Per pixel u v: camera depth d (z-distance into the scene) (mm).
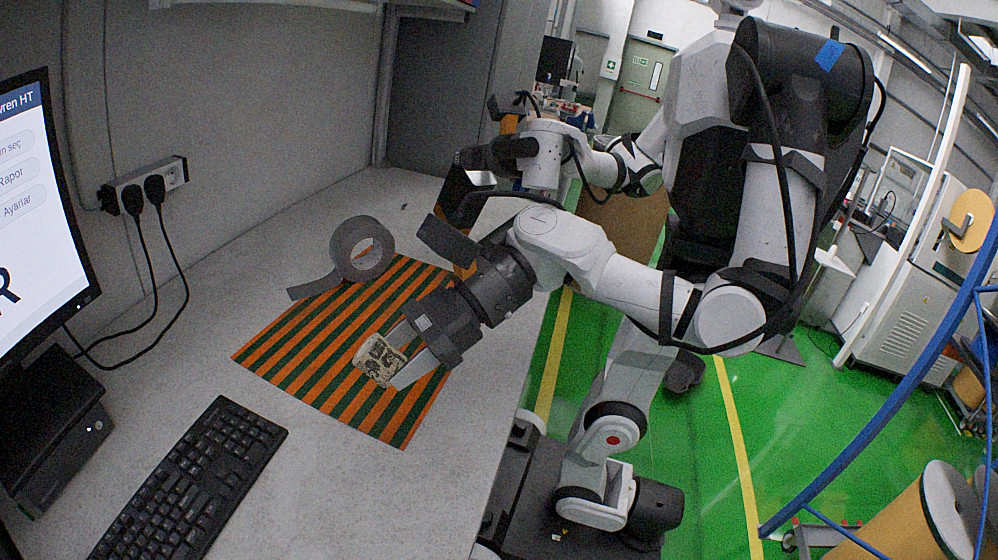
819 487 982
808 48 277
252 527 380
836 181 444
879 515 737
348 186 1305
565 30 6000
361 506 450
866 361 2138
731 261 399
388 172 1479
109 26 386
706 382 1945
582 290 498
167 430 446
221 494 384
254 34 741
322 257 916
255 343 639
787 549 1067
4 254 239
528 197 486
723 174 492
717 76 423
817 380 2085
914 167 6145
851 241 2232
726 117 437
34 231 286
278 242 935
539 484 1155
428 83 1390
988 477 333
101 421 375
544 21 1883
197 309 673
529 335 815
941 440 1598
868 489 1324
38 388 320
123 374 491
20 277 268
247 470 428
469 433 587
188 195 726
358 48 1173
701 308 384
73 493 293
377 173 1453
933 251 1638
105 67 417
